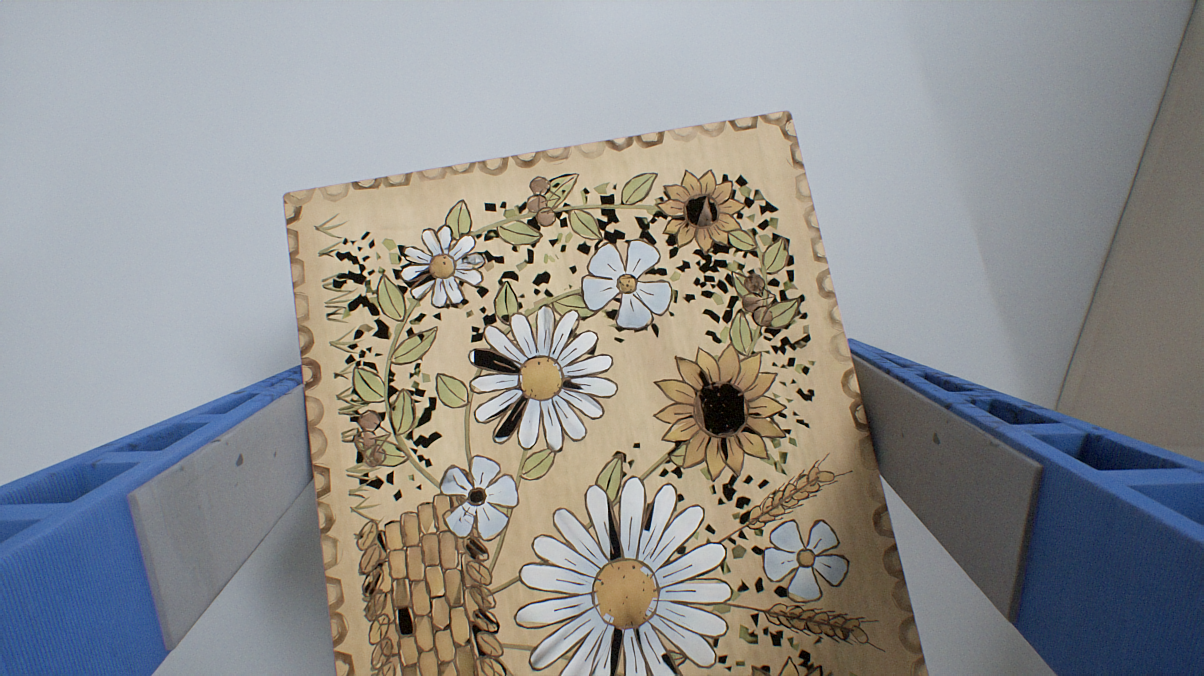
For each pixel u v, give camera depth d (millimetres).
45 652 58
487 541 104
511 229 113
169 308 170
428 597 103
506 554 104
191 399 167
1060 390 171
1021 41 187
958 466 84
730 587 104
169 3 184
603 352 110
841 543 105
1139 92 185
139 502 69
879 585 104
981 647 160
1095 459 76
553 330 110
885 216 178
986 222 178
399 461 106
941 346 172
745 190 115
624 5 186
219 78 181
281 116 179
